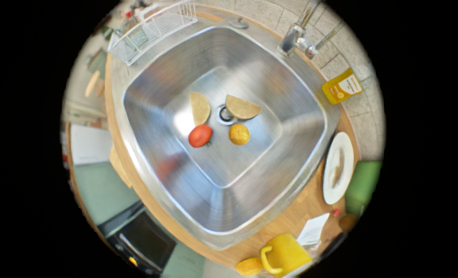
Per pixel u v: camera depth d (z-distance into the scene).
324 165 0.134
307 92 0.165
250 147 0.309
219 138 0.314
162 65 0.200
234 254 0.107
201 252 0.107
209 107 0.301
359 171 0.099
